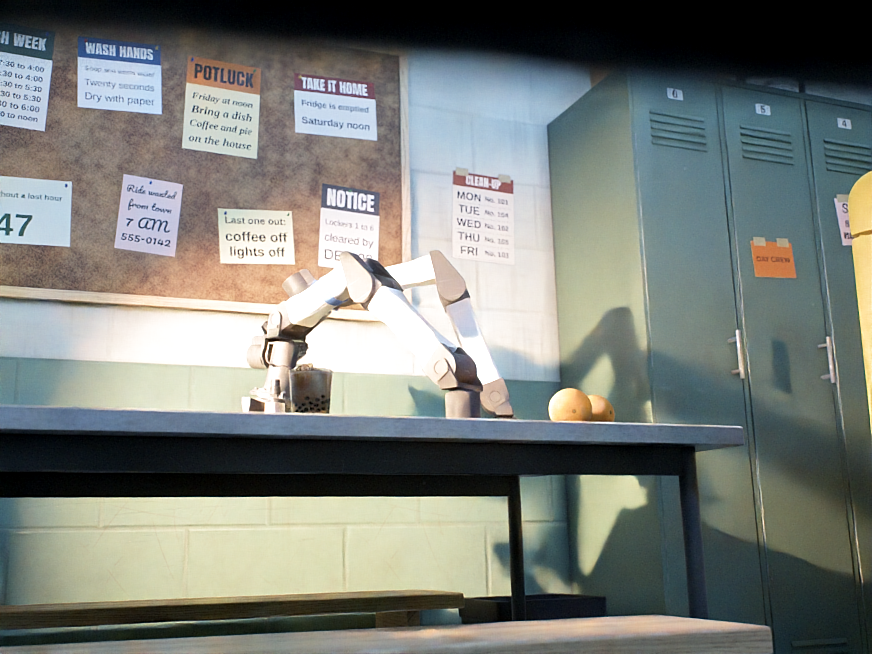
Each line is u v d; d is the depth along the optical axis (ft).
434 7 0.472
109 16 0.446
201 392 8.160
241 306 8.372
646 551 7.932
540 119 10.025
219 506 8.013
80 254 7.998
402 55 0.481
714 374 8.294
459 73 0.501
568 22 0.486
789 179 9.091
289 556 8.133
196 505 7.948
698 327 8.339
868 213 6.708
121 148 8.314
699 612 5.209
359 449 4.732
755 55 0.506
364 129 9.199
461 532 8.735
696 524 5.313
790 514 8.268
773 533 8.162
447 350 5.761
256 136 8.785
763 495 8.209
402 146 9.284
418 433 4.707
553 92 10.159
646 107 8.652
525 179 9.799
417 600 7.340
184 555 7.830
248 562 8.001
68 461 4.240
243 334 8.399
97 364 7.903
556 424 4.993
